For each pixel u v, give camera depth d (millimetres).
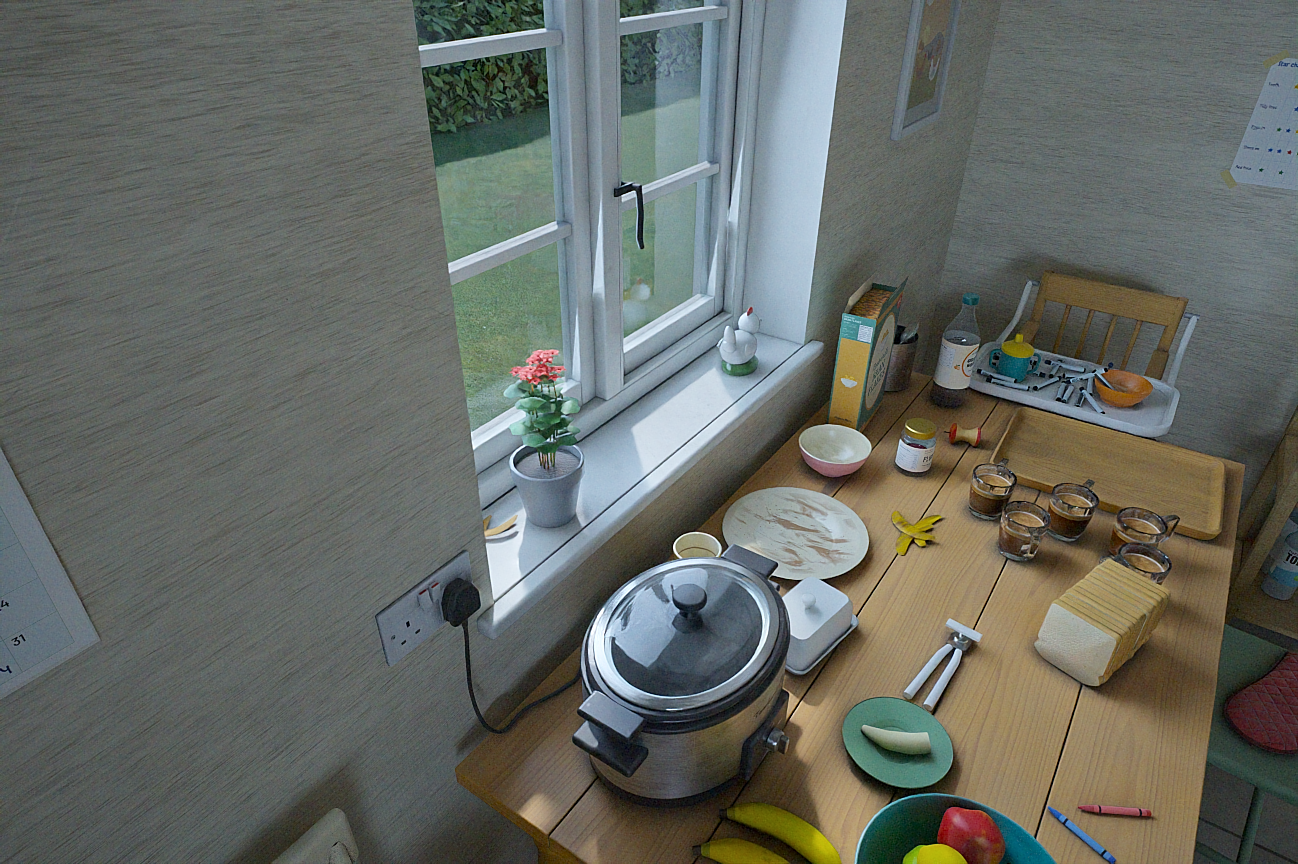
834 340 1990
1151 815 1053
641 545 1468
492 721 1237
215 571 749
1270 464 2330
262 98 645
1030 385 1982
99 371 610
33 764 665
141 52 565
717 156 1636
